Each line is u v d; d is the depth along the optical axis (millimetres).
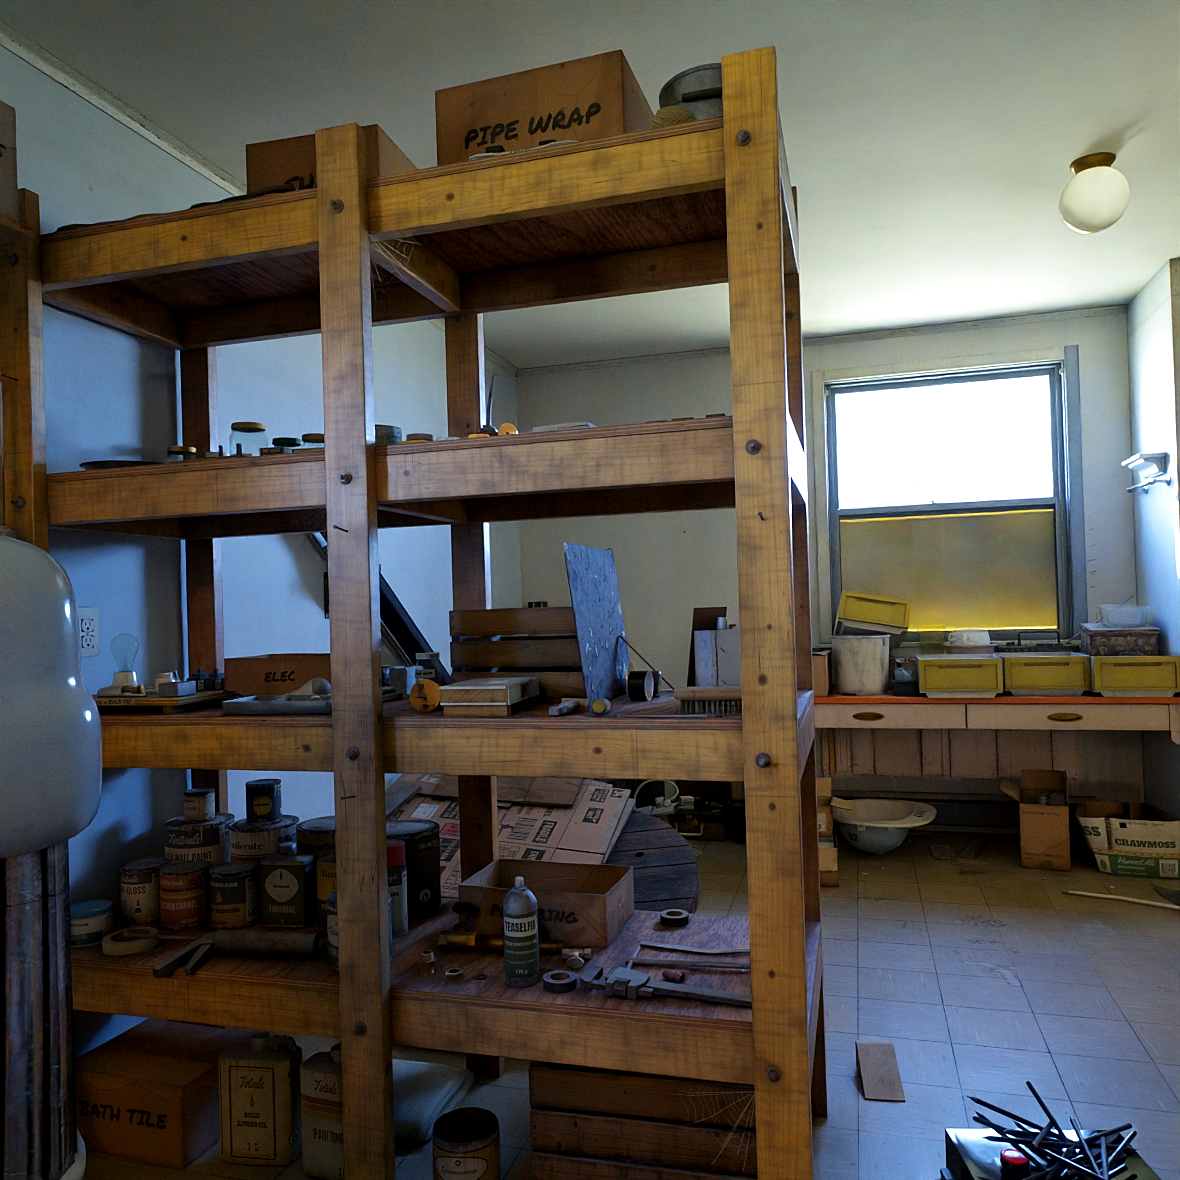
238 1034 2170
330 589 1761
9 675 804
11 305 1974
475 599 2286
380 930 1736
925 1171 1851
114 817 2282
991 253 3568
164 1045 2126
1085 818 3746
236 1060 1945
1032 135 2658
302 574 3087
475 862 2285
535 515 2202
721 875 3877
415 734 1754
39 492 1974
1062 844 3792
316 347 3213
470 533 2289
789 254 1953
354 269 1748
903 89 2394
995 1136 1258
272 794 2316
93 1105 2006
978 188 2992
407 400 3858
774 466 1532
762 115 1538
